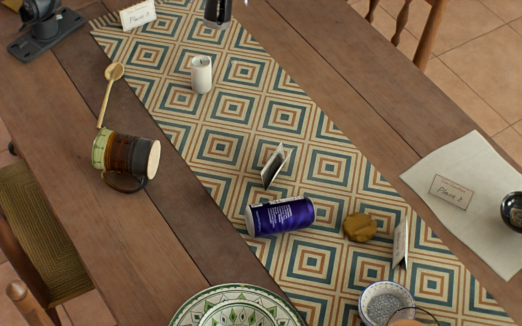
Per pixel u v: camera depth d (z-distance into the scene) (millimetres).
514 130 2555
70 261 1640
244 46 1666
